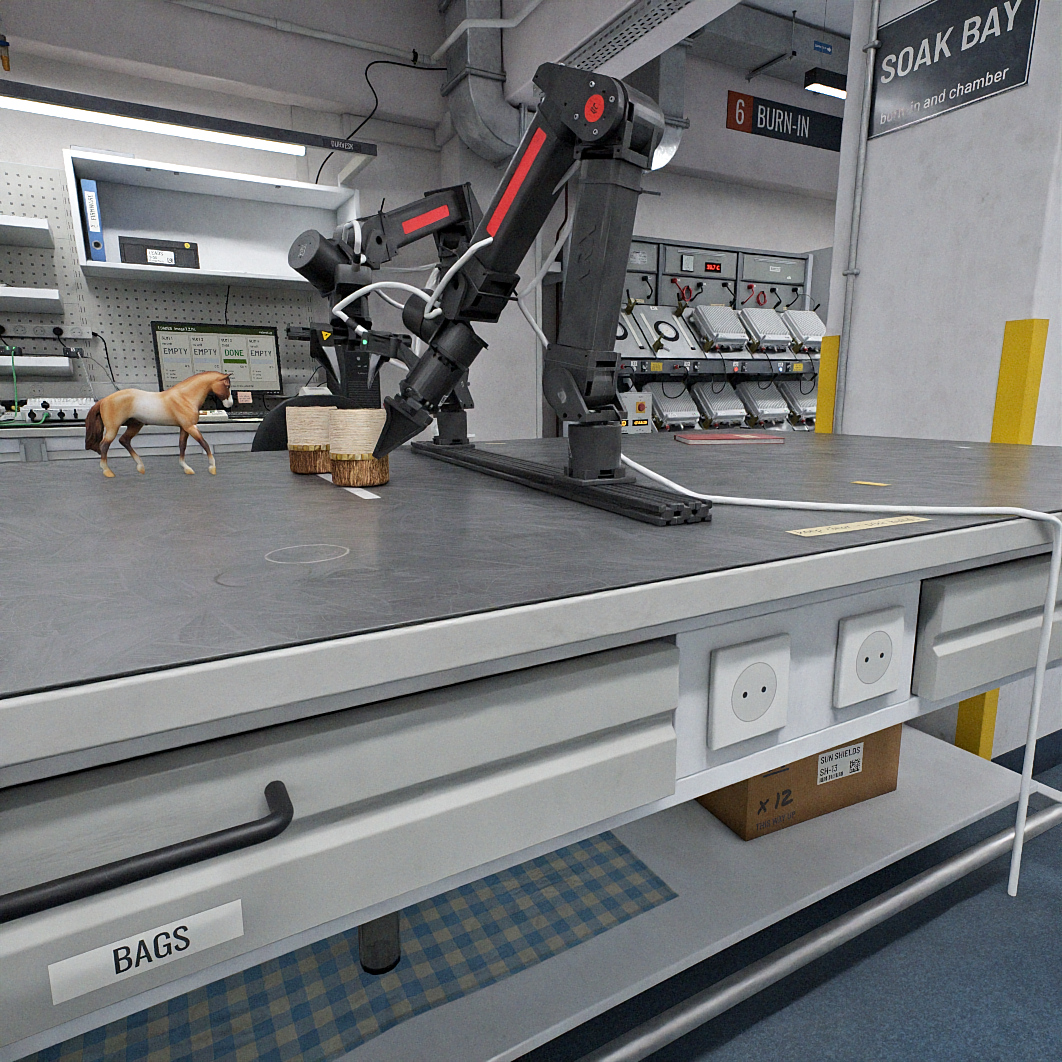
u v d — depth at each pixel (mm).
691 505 656
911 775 1453
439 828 440
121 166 2958
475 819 452
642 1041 902
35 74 3040
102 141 3183
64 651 352
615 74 3214
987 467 1069
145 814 355
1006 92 1467
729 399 4478
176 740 372
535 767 476
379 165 3766
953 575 705
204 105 3345
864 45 1698
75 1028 372
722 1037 1088
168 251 3107
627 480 787
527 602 427
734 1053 1063
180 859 328
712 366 4269
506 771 465
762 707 581
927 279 1638
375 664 381
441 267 1251
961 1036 1094
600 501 742
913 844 1239
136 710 328
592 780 495
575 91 699
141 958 366
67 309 3171
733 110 4633
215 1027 899
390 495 849
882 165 1706
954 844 1536
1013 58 1448
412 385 903
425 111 3690
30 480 1014
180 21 3127
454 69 3516
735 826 1263
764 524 653
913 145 1638
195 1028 898
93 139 3167
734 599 508
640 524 658
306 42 3374
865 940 1274
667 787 533
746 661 563
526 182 775
